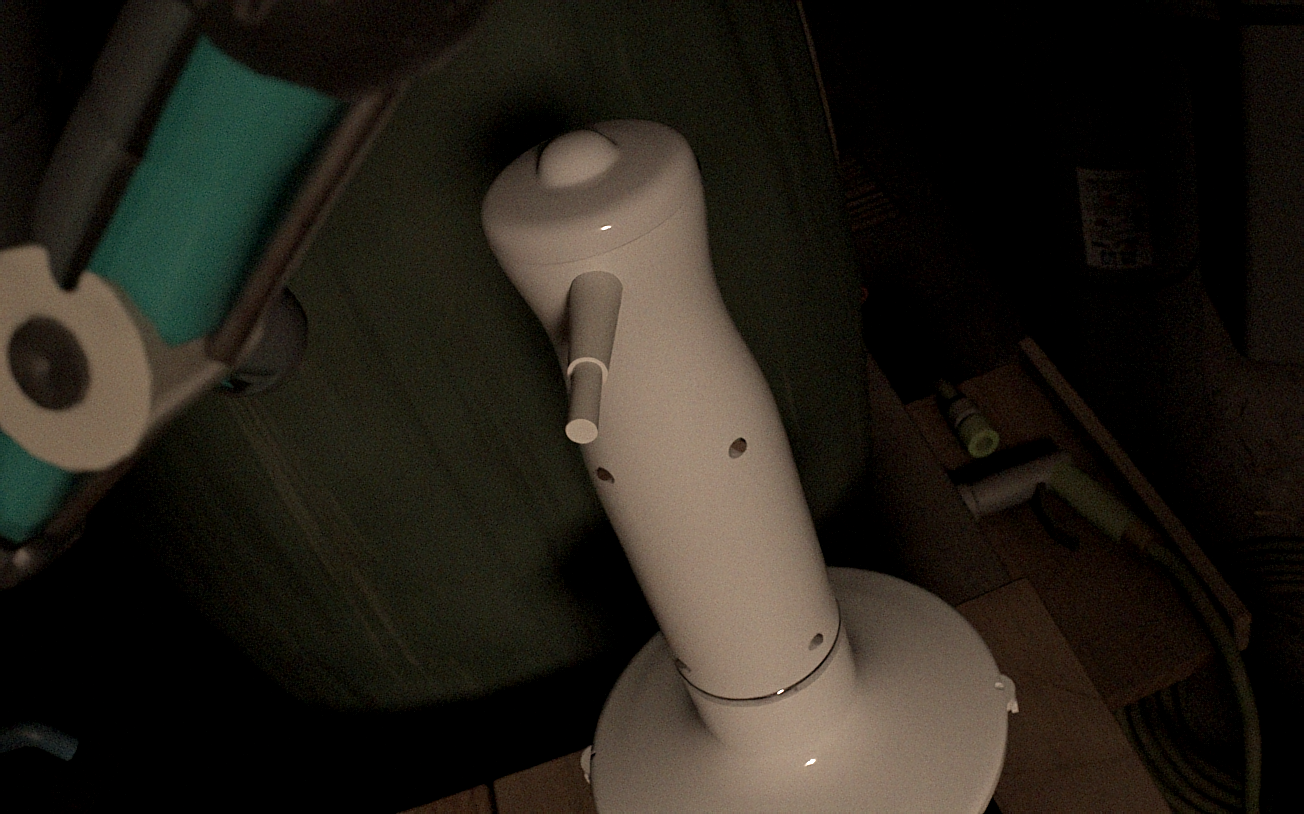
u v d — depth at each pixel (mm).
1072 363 1728
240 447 558
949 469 1168
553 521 614
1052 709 511
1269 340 1773
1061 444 1148
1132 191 1450
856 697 380
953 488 951
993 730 377
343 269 505
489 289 532
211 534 613
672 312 275
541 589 637
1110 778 476
